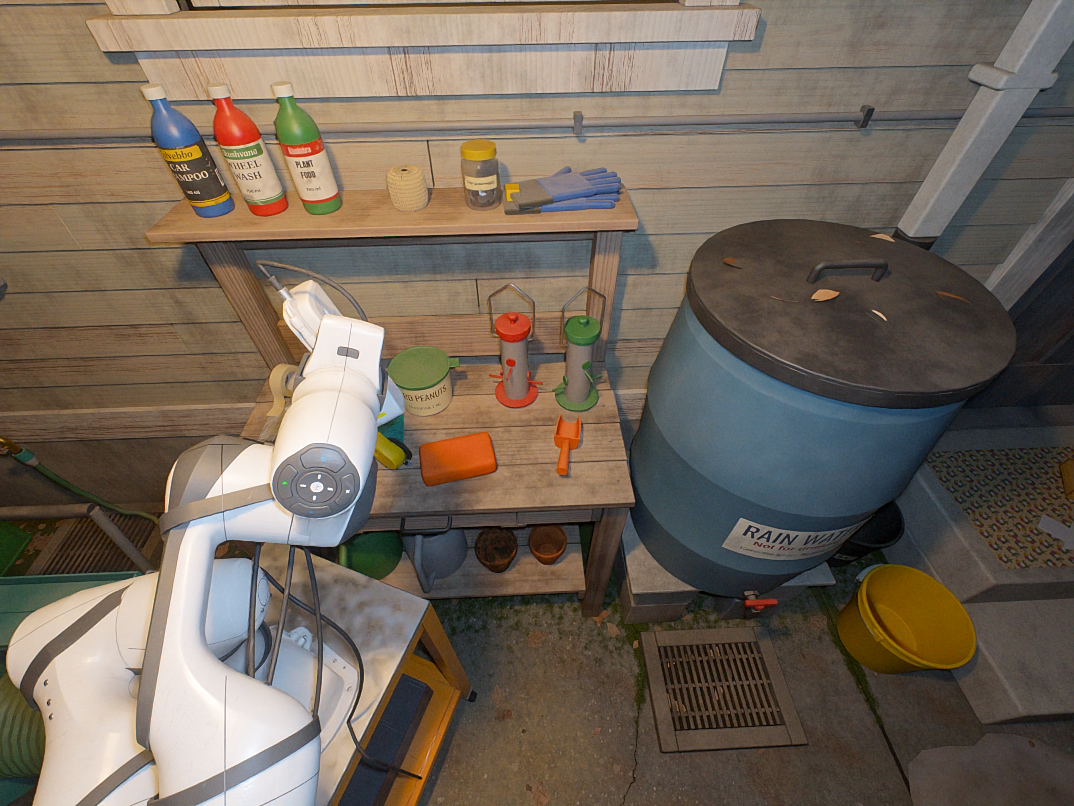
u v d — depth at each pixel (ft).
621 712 4.785
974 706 4.740
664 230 3.798
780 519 3.027
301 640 2.636
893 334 2.429
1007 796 4.310
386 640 2.752
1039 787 4.352
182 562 1.301
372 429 1.466
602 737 4.643
